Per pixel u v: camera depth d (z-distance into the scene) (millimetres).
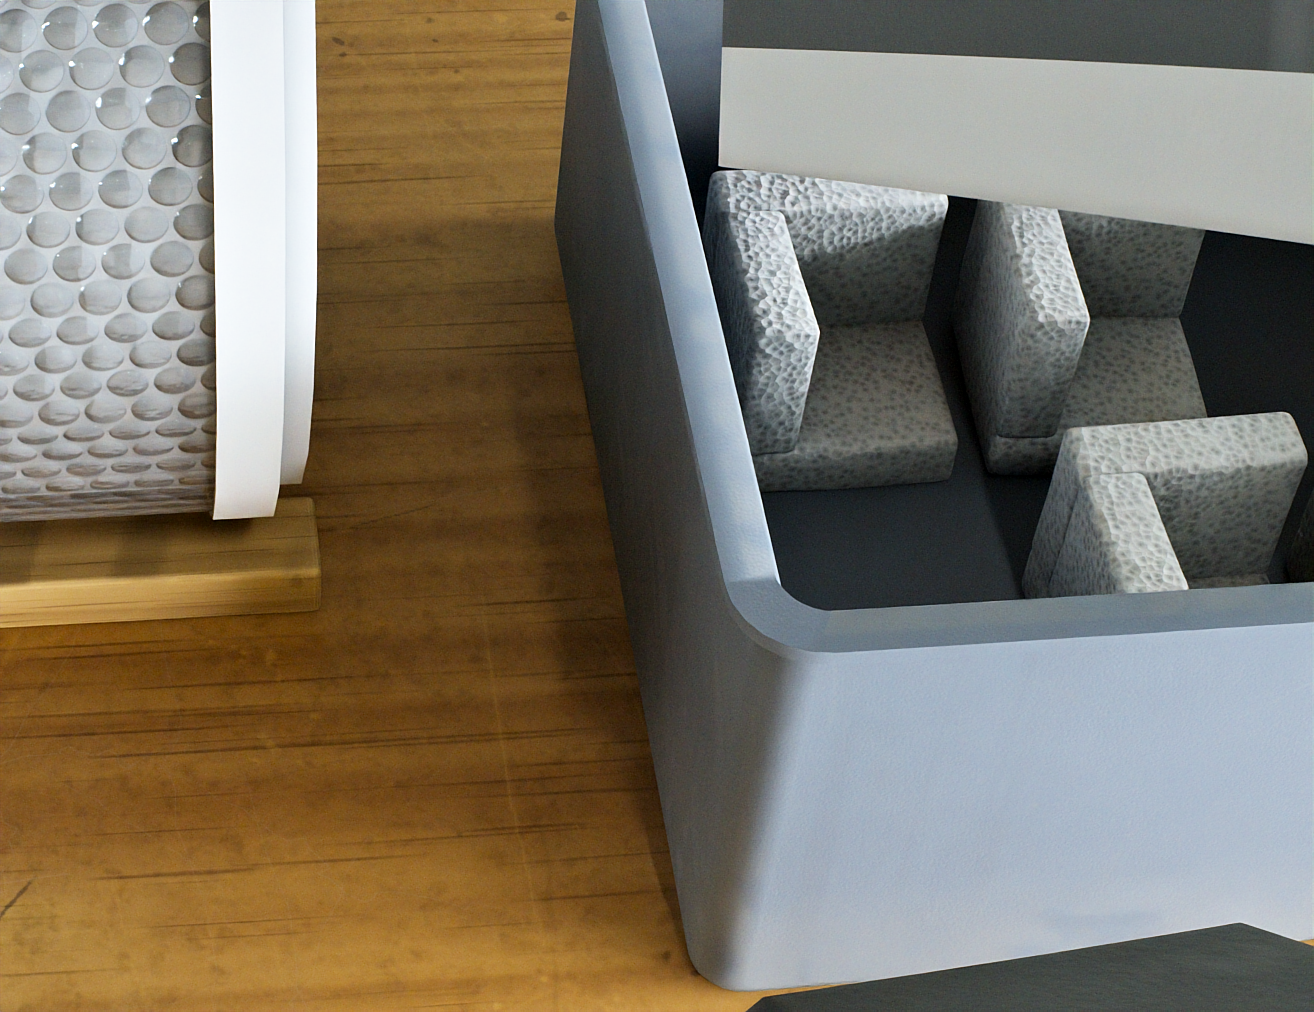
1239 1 53
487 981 737
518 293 891
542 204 916
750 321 790
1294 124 52
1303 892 734
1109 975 81
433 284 891
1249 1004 79
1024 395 819
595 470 847
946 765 669
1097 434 770
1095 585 757
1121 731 668
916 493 841
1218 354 885
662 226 696
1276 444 773
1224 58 54
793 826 680
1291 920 744
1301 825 710
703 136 891
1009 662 642
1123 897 723
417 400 860
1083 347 857
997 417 830
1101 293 858
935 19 64
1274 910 739
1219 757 682
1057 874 711
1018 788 680
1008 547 830
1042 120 60
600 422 833
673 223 697
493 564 823
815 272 838
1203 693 661
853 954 727
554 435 855
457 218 910
